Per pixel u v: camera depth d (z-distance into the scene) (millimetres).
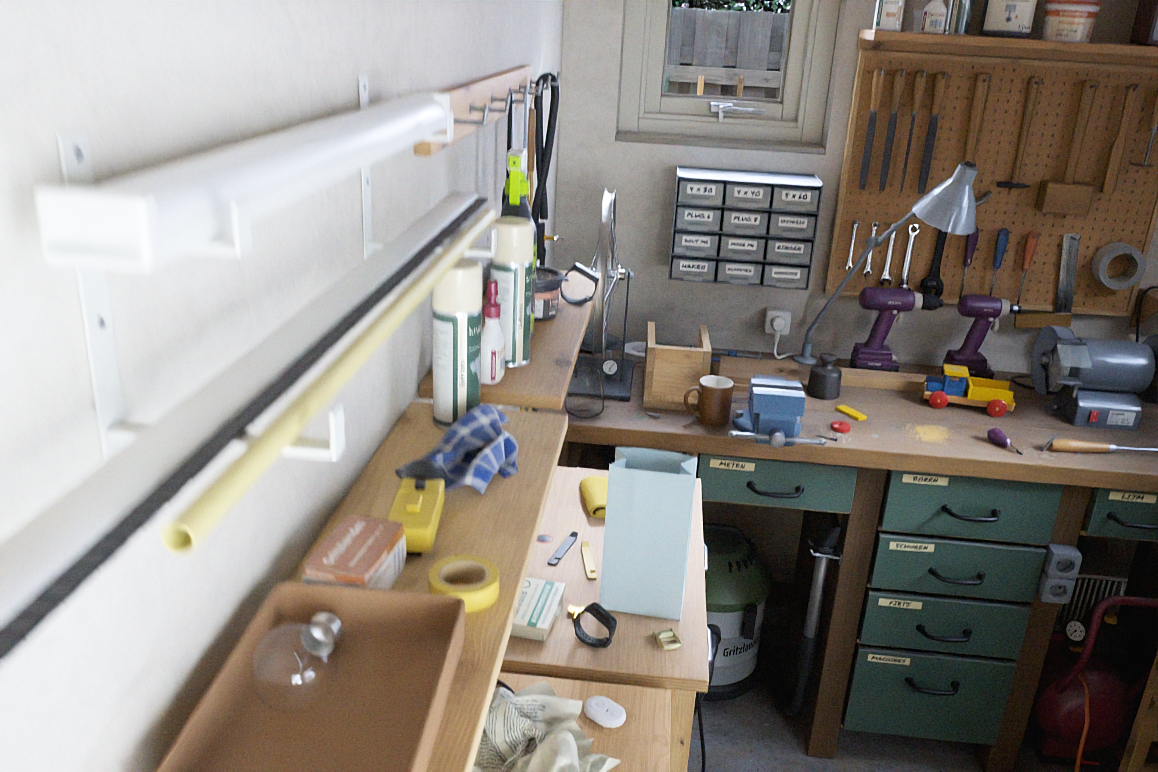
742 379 2397
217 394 565
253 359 621
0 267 437
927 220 2153
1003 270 2532
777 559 2935
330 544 799
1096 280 2516
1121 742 2588
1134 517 2130
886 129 2434
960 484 2143
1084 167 2419
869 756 2493
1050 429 2274
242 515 726
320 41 804
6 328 444
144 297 562
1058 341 2233
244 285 697
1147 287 2534
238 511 719
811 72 2516
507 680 1328
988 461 2094
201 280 630
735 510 2889
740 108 2529
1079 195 2387
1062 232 2481
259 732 649
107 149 512
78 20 478
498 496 985
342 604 754
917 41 2183
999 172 2444
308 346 659
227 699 659
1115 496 2116
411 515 876
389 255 891
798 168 2514
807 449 2126
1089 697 2276
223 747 634
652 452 1475
